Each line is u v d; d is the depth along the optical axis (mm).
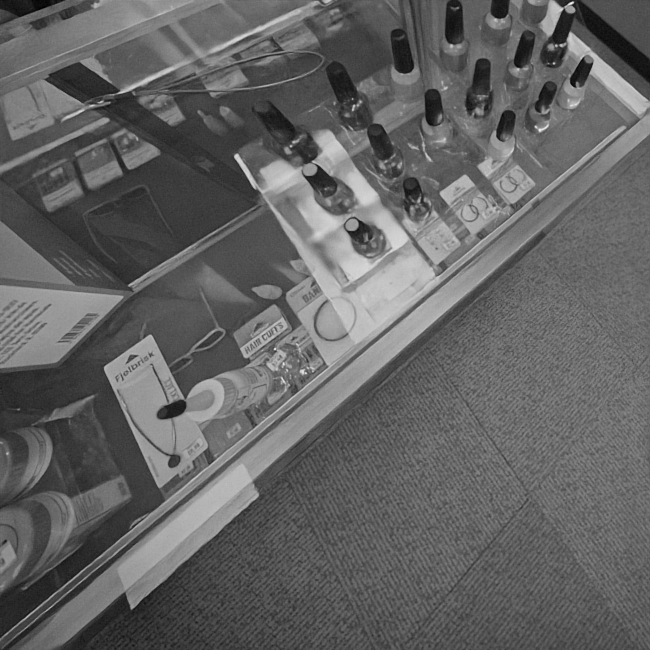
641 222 1372
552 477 1031
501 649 884
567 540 977
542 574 945
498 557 952
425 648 874
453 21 298
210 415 234
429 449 1034
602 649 898
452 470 1019
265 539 930
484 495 1002
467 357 1138
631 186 1431
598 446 1070
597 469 1047
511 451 1048
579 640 901
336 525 952
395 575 922
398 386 1091
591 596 936
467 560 945
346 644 866
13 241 271
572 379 1136
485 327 1178
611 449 1069
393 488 992
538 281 1251
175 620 860
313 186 267
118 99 392
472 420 1071
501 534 971
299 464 997
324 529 947
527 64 353
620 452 1068
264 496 964
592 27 1733
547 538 976
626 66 1685
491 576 936
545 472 1034
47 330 270
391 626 885
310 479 986
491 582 931
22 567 225
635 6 1493
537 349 1163
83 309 287
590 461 1053
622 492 1030
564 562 958
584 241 1323
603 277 1275
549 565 954
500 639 891
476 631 893
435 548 949
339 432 1033
